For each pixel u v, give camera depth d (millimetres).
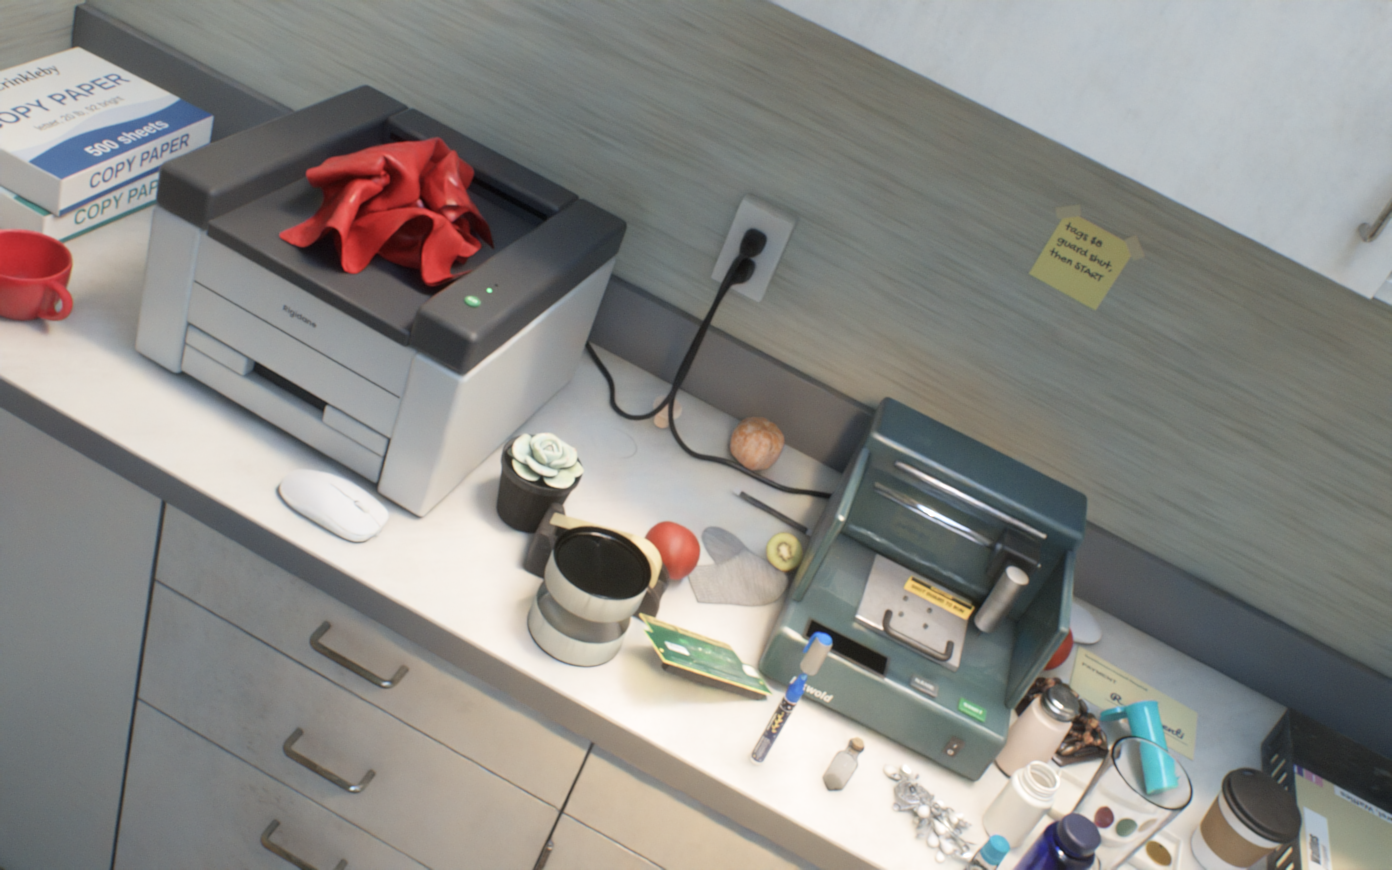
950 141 1501
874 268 1602
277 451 1374
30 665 1579
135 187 1594
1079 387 1584
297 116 1457
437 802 1436
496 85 1657
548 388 1576
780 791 1250
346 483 1335
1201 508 1602
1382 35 1015
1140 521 1637
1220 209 1116
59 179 1448
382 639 1347
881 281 1607
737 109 1568
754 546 1537
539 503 1379
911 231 1565
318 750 1463
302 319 1308
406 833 1479
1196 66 1071
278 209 1356
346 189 1314
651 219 1671
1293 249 1111
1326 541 1568
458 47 1651
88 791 1662
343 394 1332
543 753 1344
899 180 1542
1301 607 1617
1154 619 1669
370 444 1346
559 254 1420
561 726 1318
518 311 1315
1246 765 1538
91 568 1456
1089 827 1210
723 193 1623
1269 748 1551
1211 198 1115
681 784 1253
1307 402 1500
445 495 1398
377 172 1316
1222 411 1539
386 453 1355
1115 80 1097
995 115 1471
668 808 1321
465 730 1368
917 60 1144
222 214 1310
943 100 1483
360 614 1341
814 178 1575
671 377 1743
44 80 1600
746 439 1627
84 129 1545
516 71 1640
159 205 1314
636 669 1310
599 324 1743
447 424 1296
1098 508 1648
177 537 1381
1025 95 1128
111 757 1610
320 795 1500
